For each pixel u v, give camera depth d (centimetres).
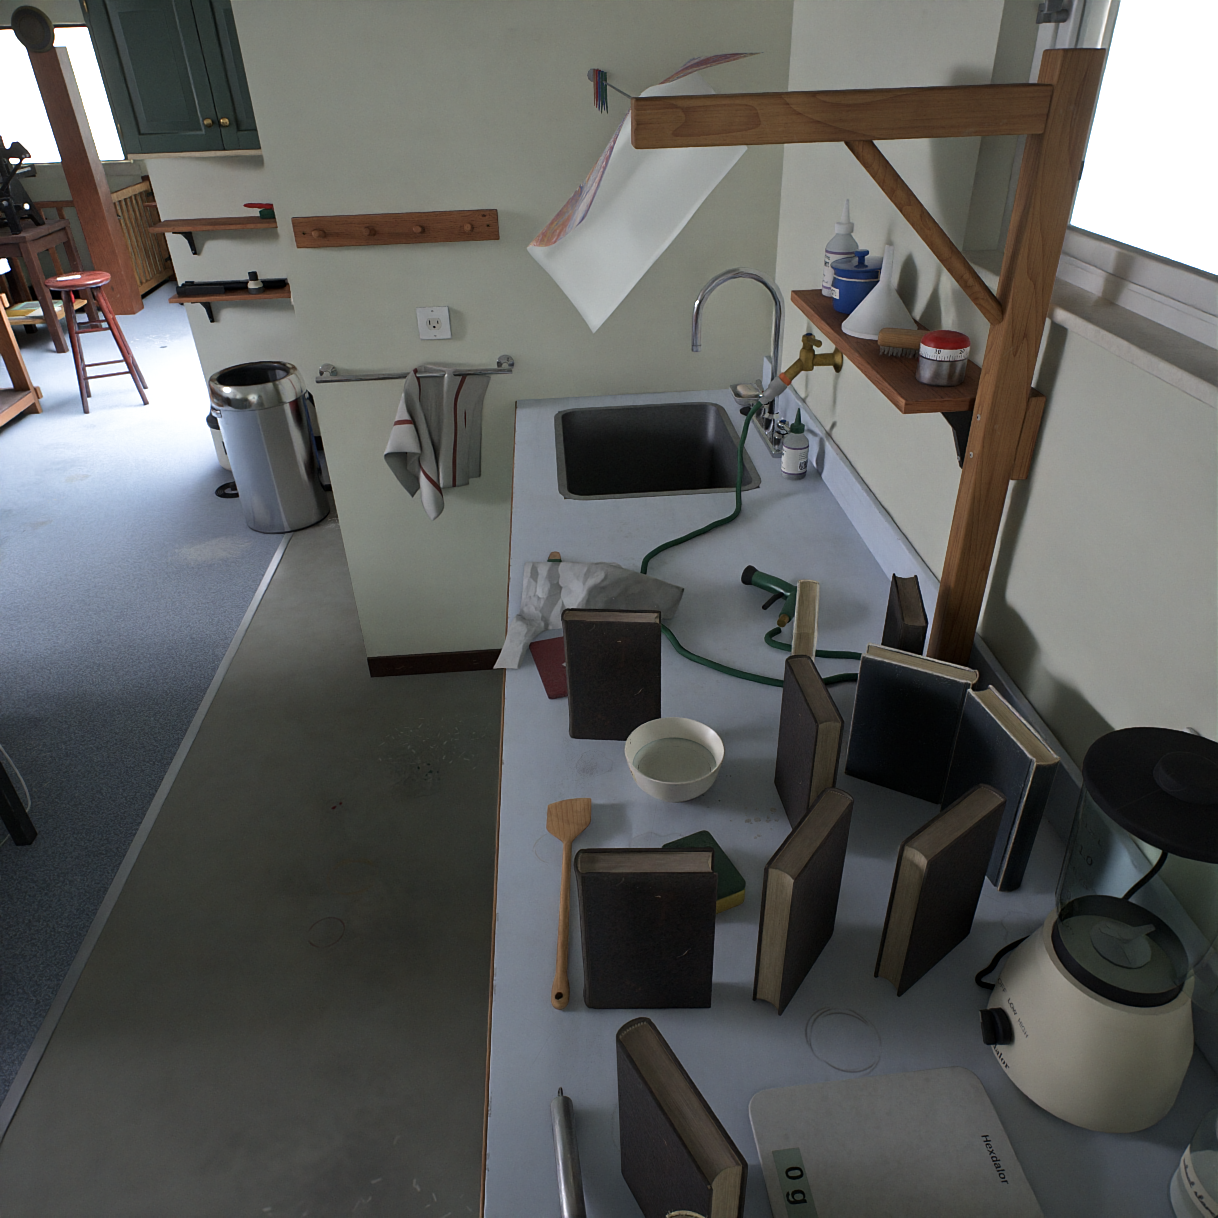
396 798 247.7
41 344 644.4
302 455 373.7
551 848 111.7
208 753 265.6
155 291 775.9
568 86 211.8
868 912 102.4
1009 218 126.7
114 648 313.7
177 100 350.3
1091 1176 78.4
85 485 432.5
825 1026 90.8
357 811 243.9
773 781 120.6
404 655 292.1
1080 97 92.8
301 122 211.7
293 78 206.9
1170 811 66.7
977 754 104.4
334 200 220.9
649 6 204.6
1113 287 104.4
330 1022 191.5
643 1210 76.3
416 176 219.4
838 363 187.6
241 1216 160.2
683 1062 88.0
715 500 193.4
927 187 141.2
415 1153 168.4
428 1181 164.2
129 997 197.9
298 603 335.6
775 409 216.4
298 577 352.0
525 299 236.6
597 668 122.0
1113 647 100.4
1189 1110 82.9
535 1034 90.9
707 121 91.5
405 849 231.9
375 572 276.0
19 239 583.4
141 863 230.4
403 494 263.1
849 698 135.1
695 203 134.4
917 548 154.1
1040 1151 80.2
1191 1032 78.8
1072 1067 78.4
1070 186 97.3
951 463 138.7
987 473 114.9
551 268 122.6
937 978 95.0
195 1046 187.7
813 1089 83.6
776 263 236.3
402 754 262.9
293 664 302.6
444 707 280.9
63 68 624.3
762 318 243.7
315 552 369.0
